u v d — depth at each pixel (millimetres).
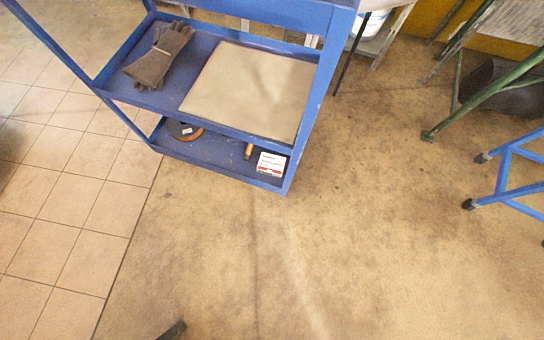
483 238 1153
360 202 1235
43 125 1461
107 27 1819
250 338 1006
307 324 1022
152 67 766
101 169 1334
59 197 1272
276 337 1006
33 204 1258
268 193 1262
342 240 1160
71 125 1458
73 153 1379
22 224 1216
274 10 307
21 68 1658
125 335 1017
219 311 1047
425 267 1105
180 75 816
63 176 1321
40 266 1134
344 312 1038
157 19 933
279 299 1062
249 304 1056
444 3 1494
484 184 1263
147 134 1422
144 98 779
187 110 751
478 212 1203
